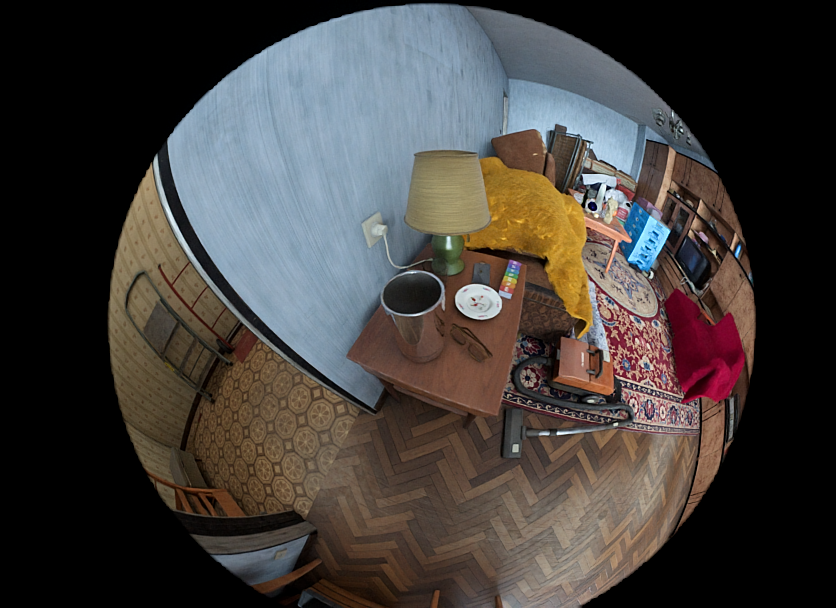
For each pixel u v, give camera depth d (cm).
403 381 46.7
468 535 54.4
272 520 36.1
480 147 126.1
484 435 86.4
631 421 69.8
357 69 15.3
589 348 85.2
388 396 101.3
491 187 72.7
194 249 12.5
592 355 81.8
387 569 39.8
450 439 86.5
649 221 111.5
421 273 39.7
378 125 34.6
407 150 51.0
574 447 74.5
